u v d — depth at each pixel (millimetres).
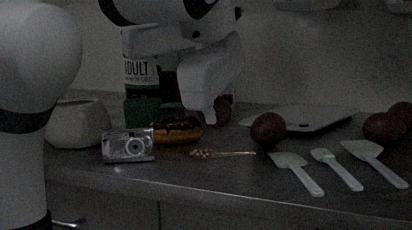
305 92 1856
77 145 1560
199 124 1580
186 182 1320
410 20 1533
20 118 872
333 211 1150
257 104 1917
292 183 1286
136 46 1680
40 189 942
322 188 1252
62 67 848
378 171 1313
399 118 1477
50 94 861
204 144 1563
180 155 1490
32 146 912
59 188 1521
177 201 1311
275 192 1245
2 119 867
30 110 872
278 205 1202
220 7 1356
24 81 834
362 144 1444
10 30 828
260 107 1881
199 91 1347
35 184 931
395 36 1706
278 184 1285
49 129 1560
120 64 2155
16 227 918
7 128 876
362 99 1778
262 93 1922
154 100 1729
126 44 1678
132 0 1279
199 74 1341
